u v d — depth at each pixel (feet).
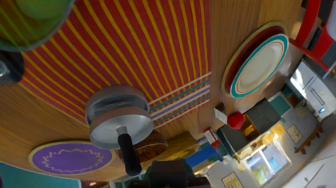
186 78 0.922
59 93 0.539
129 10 0.438
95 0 0.346
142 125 0.829
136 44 0.574
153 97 0.928
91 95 0.661
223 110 1.794
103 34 0.464
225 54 0.909
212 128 2.242
